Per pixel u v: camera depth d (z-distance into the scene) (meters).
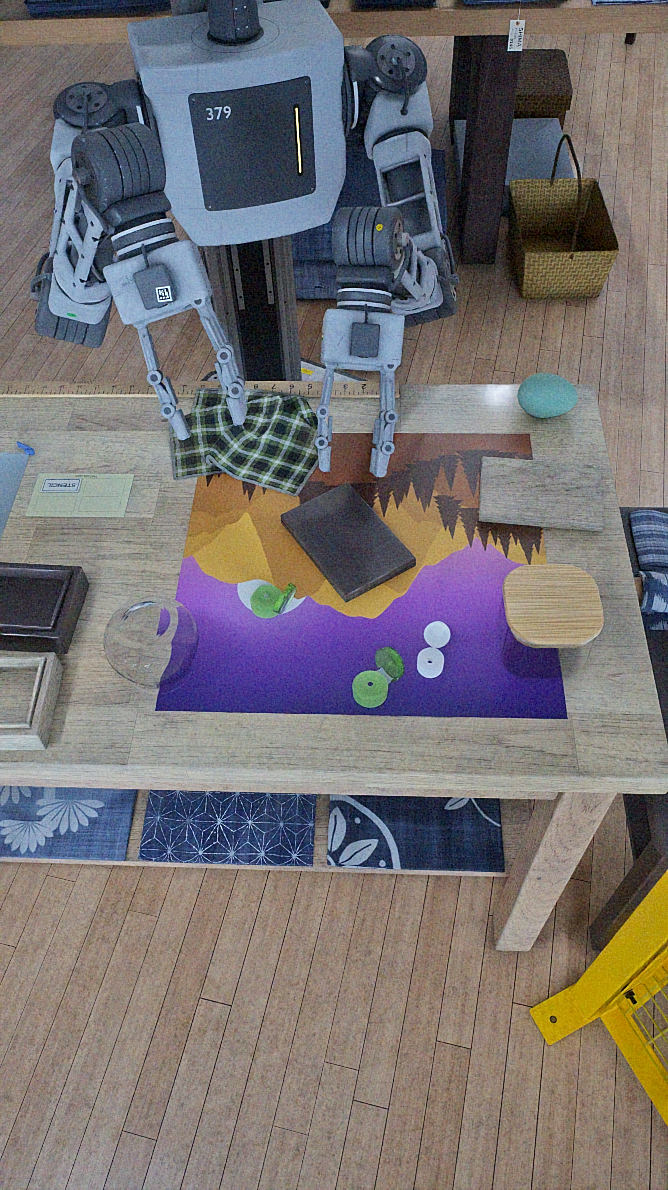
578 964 1.485
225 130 1.254
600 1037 1.417
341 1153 1.334
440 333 2.512
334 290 2.597
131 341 2.539
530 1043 1.415
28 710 0.898
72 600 0.992
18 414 1.229
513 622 0.895
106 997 1.479
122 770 0.904
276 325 1.773
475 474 1.128
